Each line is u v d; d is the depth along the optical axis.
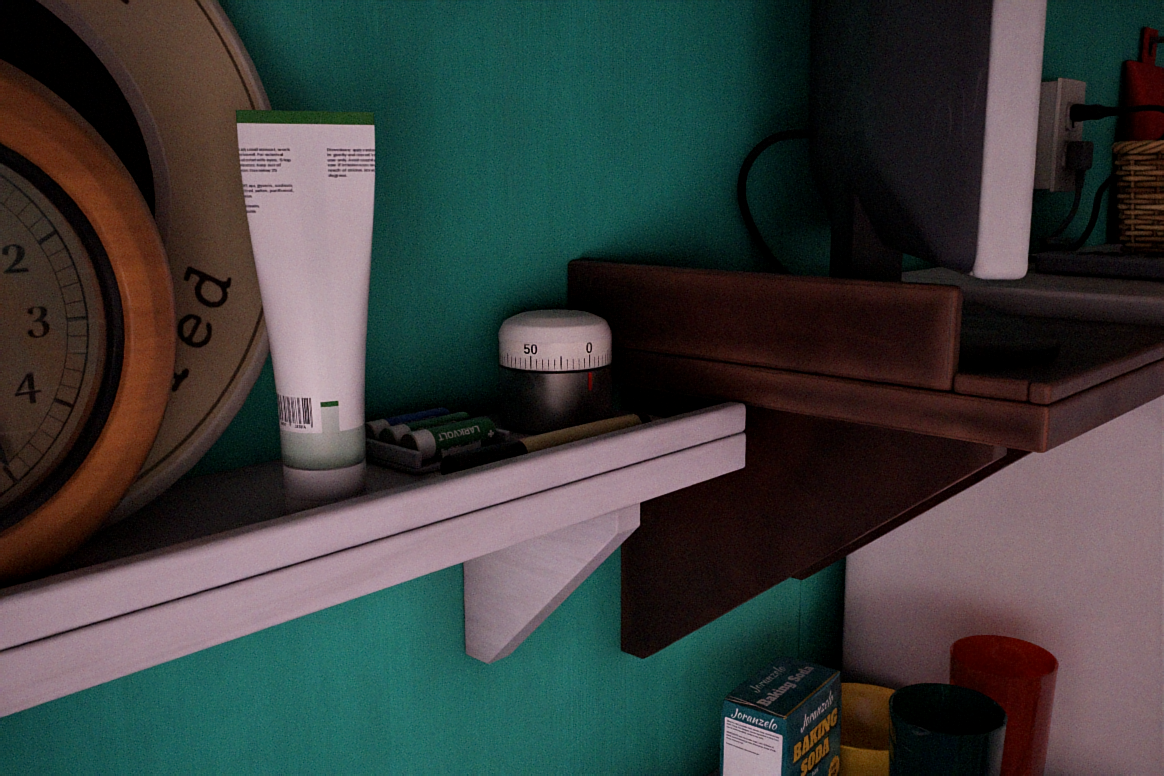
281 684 0.556
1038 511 0.813
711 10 0.740
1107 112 1.126
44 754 0.471
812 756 0.738
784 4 0.802
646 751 0.794
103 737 0.490
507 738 0.684
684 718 0.825
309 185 0.421
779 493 0.645
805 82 0.835
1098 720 0.805
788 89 0.819
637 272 0.628
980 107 0.481
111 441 0.363
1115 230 1.369
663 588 0.719
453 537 0.440
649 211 0.720
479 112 0.603
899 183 0.524
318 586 0.395
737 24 0.763
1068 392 0.494
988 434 0.498
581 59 0.656
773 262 0.817
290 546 0.384
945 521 0.866
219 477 0.502
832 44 0.680
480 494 0.448
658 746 0.805
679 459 0.545
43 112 0.333
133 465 0.371
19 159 0.332
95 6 0.419
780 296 0.564
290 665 0.558
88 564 0.390
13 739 0.461
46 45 0.409
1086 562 0.794
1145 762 0.786
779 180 0.826
